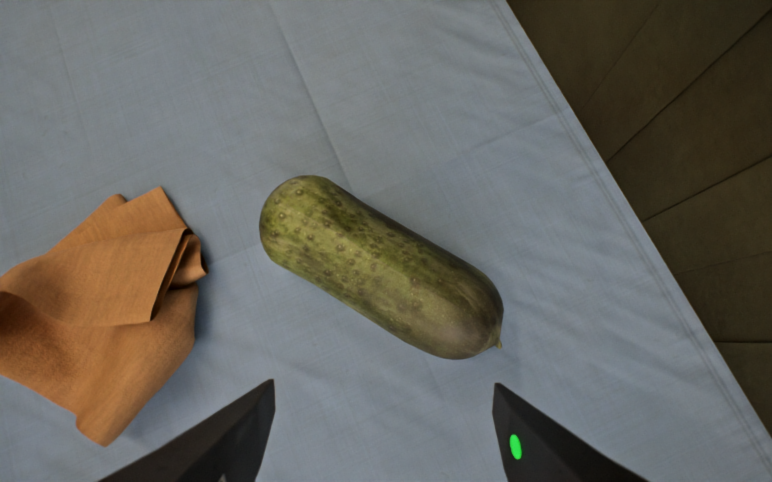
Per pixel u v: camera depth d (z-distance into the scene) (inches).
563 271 9.74
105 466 9.37
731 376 9.05
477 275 8.35
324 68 11.29
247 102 11.19
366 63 11.25
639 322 9.40
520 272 9.79
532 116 10.64
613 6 11.34
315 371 9.56
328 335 9.72
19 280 7.97
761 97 8.69
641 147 12.68
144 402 8.34
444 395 9.29
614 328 9.40
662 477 8.70
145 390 8.25
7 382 9.91
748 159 9.57
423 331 7.92
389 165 10.57
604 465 3.14
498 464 8.93
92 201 10.81
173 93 11.38
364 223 8.38
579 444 3.43
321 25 11.59
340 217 8.30
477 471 8.92
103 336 8.94
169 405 9.58
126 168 10.96
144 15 12.00
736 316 12.03
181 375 9.71
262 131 10.98
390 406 9.31
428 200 10.31
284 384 9.54
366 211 8.71
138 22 11.96
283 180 10.64
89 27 12.01
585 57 13.30
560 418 9.06
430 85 10.99
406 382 9.40
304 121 10.97
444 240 10.06
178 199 10.69
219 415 3.78
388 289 7.97
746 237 10.47
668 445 8.83
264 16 11.76
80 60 11.78
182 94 11.36
